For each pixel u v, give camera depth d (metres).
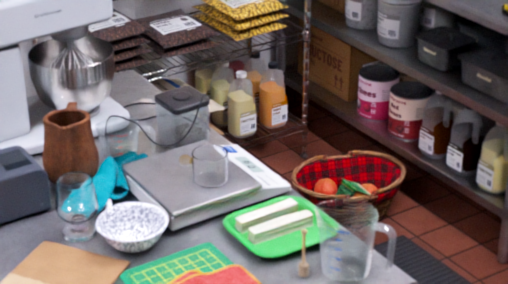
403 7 3.826
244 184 2.314
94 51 2.740
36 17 2.476
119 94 2.879
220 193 2.284
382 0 3.853
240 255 2.178
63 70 2.546
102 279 2.113
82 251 2.204
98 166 2.530
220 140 2.623
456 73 3.703
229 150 2.495
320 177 3.976
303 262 2.093
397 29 3.874
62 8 2.501
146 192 2.331
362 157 3.991
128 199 2.391
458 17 4.108
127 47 3.735
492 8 3.330
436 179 4.146
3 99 2.532
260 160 4.337
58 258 2.184
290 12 4.352
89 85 2.579
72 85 2.565
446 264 3.641
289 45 4.657
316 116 4.662
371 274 2.102
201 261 2.159
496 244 3.736
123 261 2.163
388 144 4.000
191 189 2.304
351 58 4.187
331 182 3.912
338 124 4.587
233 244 2.215
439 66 3.707
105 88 2.627
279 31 4.081
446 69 3.703
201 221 2.298
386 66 4.169
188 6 4.304
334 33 4.115
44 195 2.328
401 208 3.969
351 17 4.082
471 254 3.688
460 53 3.701
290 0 4.393
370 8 4.033
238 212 2.284
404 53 3.872
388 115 4.123
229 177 2.343
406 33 3.884
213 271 2.122
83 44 2.742
